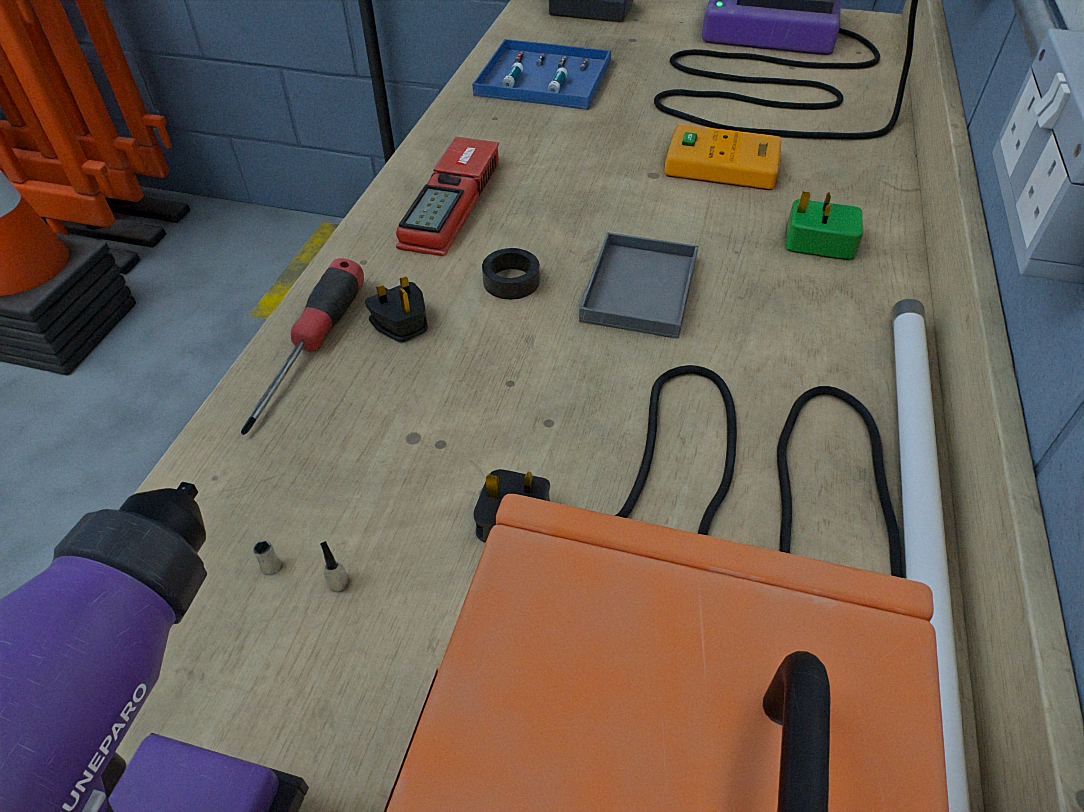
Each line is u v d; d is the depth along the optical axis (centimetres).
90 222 211.5
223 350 199.8
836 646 26.2
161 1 202.6
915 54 101.0
